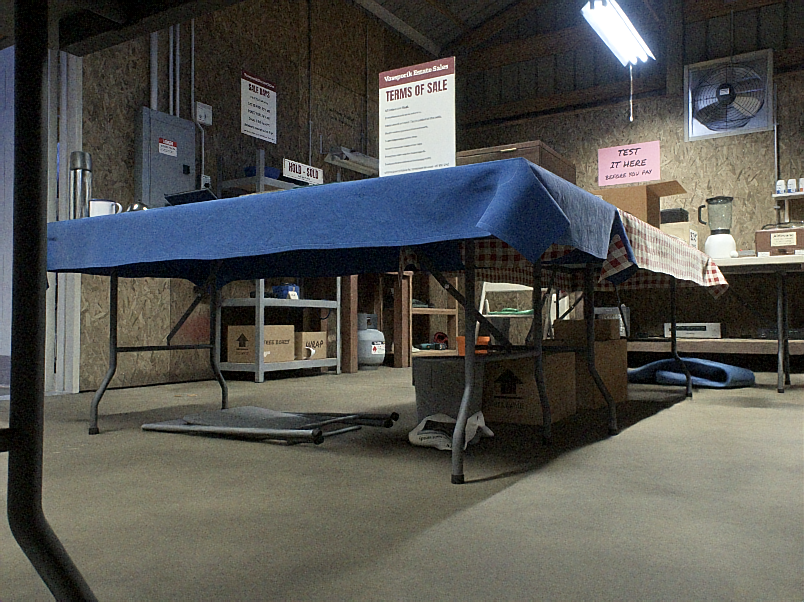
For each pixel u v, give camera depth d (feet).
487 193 5.007
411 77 5.552
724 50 20.246
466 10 23.556
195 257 6.582
